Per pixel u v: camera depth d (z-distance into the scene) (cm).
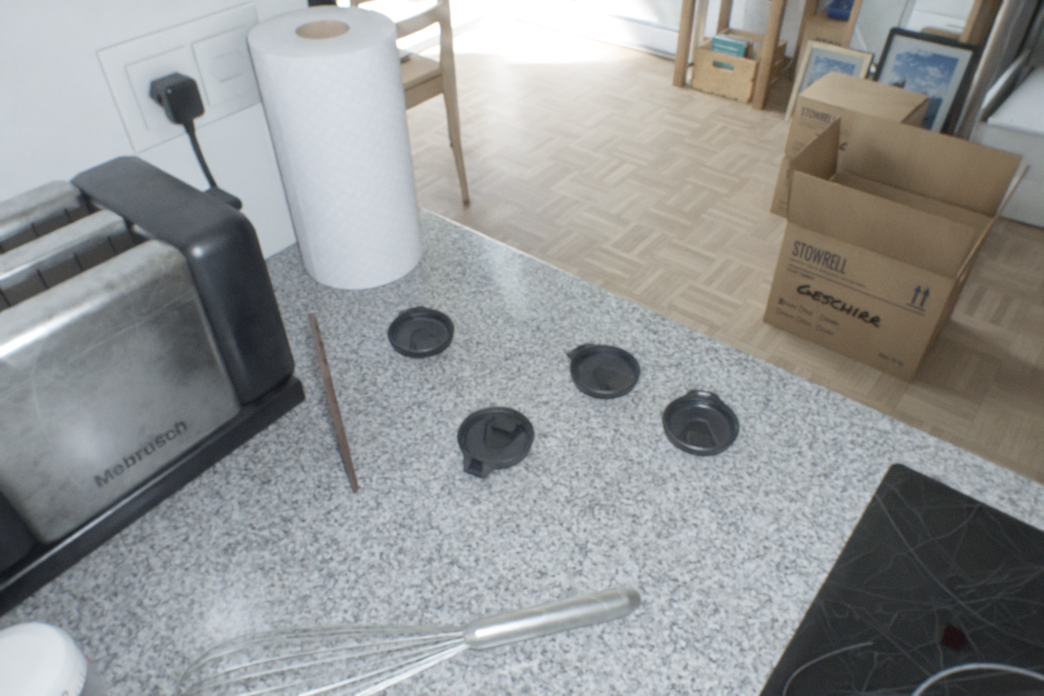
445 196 263.7
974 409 186.4
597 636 48.9
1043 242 238.9
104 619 50.2
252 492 57.8
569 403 64.3
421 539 54.5
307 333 71.5
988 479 57.9
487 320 72.6
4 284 48.1
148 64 62.2
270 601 51.0
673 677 46.9
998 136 237.6
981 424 182.7
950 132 287.5
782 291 202.7
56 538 50.6
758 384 65.7
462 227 84.6
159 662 48.0
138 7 60.7
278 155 69.9
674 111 311.2
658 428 62.1
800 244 191.8
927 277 175.6
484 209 257.2
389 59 65.2
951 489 56.7
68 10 56.9
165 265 48.7
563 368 67.5
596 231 246.5
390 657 48.1
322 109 64.0
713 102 317.0
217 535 55.0
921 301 179.6
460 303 74.5
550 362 68.1
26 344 43.7
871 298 187.4
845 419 62.6
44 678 41.2
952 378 194.5
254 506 56.8
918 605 49.8
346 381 66.6
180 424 54.6
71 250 50.5
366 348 69.8
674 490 57.5
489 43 369.1
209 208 52.9
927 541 53.4
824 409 63.5
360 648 48.5
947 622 48.9
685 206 257.1
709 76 319.6
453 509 56.4
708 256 235.4
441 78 234.8
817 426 62.1
